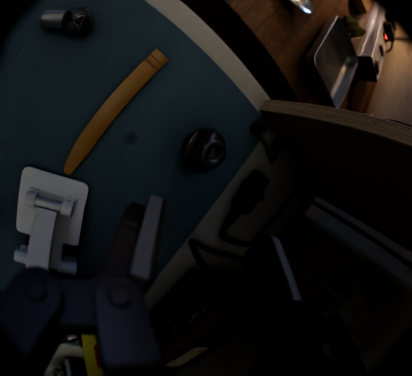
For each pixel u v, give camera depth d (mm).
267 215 279
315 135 164
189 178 195
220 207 231
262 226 284
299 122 166
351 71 218
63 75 108
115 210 172
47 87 105
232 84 175
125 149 156
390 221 164
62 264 140
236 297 240
